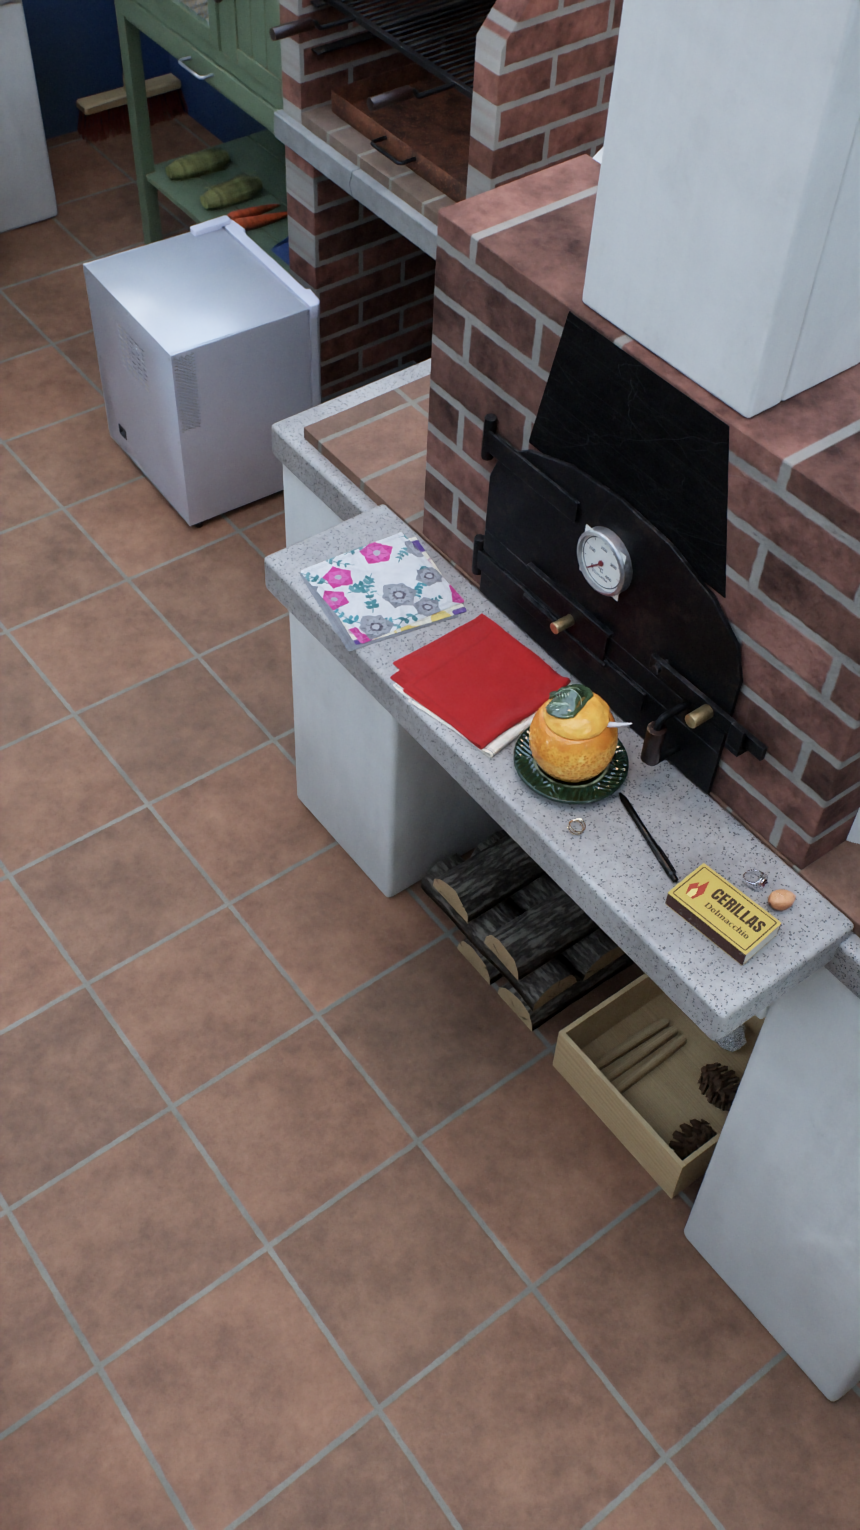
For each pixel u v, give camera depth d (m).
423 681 1.921
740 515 1.564
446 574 2.071
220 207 4.026
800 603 1.549
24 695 3.146
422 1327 2.311
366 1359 2.277
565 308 1.650
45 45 4.487
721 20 1.335
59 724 3.096
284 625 3.317
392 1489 2.163
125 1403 2.226
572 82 2.766
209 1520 2.130
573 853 1.756
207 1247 2.380
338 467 2.242
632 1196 2.462
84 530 3.498
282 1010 2.665
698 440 1.566
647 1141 2.439
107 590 3.368
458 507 2.014
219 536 3.504
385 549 2.096
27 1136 2.494
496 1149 2.506
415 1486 2.167
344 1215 2.421
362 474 2.209
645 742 1.768
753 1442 2.225
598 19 2.714
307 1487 2.161
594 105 2.837
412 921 2.802
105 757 3.042
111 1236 2.387
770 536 1.542
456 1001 2.690
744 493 1.545
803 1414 2.254
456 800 2.746
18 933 2.754
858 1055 1.798
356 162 3.118
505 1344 2.299
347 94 3.213
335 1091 2.564
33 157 4.222
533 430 1.795
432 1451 2.198
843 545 1.465
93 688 3.167
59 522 3.512
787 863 1.763
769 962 1.666
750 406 1.507
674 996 1.683
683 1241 2.417
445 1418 2.227
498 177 2.795
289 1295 2.335
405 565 2.076
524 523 1.882
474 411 1.882
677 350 1.555
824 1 1.245
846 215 1.399
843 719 1.575
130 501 3.573
